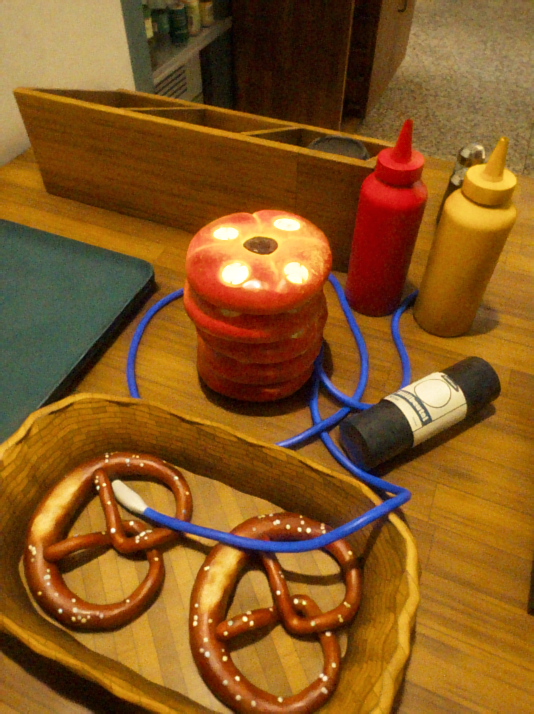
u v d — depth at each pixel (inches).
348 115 108.04
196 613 15.49
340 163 22.93
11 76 32.45
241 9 86.57
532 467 19.95
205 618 15.35
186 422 18.19
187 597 16.70
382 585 15.52
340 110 91.78
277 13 84.85
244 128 32.82
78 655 13.80
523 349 23.78
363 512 16.46
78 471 18.42
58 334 23.56
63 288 25.51
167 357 23.43
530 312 25.30
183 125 24.86
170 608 16.49
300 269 17.68
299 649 15.76
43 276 26.07
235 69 94.01
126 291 25.38
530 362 23.28
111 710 14.97
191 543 17.81
